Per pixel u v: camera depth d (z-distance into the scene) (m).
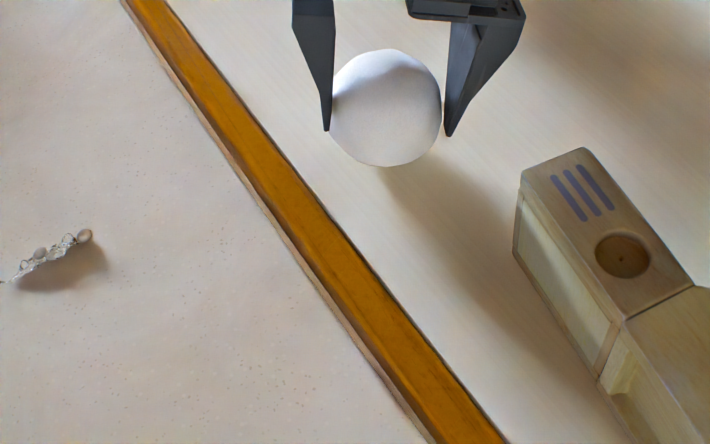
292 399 0.384
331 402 0.381
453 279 0.402
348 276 0.411
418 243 0.419
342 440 0.368
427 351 0.379
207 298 0.426
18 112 0.545
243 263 0.438
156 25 0.568
